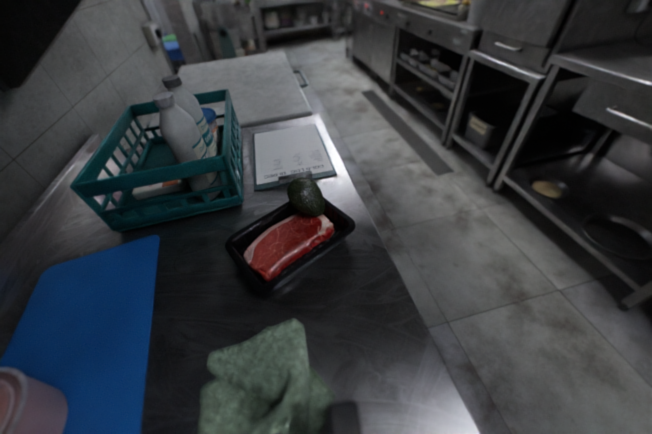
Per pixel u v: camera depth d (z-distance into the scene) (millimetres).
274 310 451
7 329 465
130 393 376
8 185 574
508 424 956
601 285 1292
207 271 520
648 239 1265
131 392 377
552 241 1494
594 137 1748
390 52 2774
